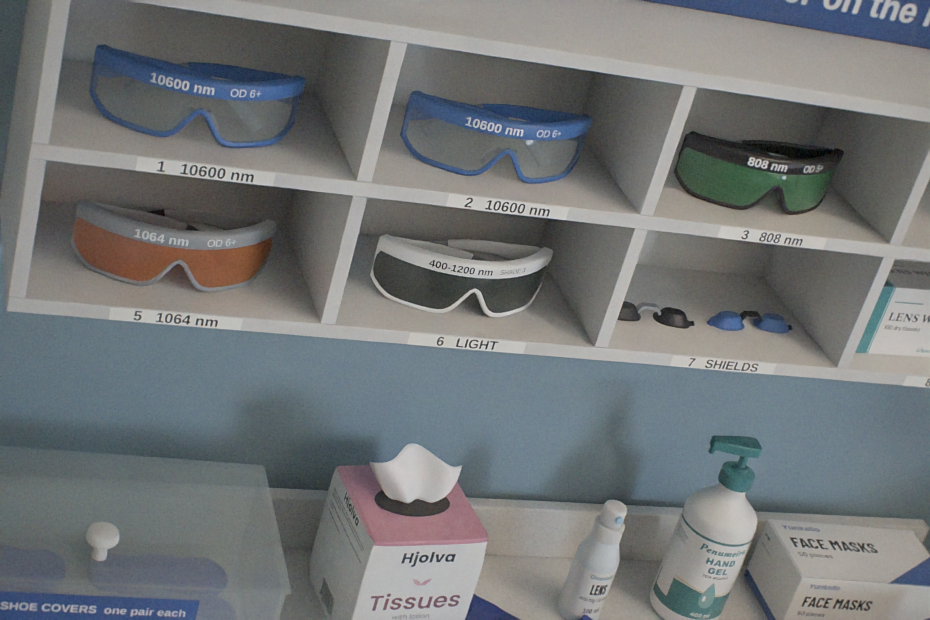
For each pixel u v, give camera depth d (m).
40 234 1.290
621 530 1.542
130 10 1.278
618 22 1.314
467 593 1.477
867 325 1.473
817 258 1.494
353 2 1.187
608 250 1.357
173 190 1.368
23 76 1.240
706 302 1.498
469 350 1.545
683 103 1.266
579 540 1.666
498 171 1.312
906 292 1.466
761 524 1.723
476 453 1.612
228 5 1.127
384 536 1.415
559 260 1.448
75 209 1.341
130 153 1.167
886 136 1.410
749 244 1.557
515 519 1.628
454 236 1.465
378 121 1.204
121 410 1.476
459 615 1.489
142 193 1.362
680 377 1.631
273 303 1.290
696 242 1.539
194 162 1.182
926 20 1.471
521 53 1.205
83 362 1.440
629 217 1.306
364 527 1.422
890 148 1.403
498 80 1.395
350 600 1.444
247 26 1.311
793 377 1.670
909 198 1.373
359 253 1.404
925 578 1.675
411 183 1.247
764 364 1.423
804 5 1.430
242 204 1.392
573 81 1.415
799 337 1.485
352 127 1.247
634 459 1.671
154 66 1.182
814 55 1.377
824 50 1.398
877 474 1.775
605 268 1.359
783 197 1.374
